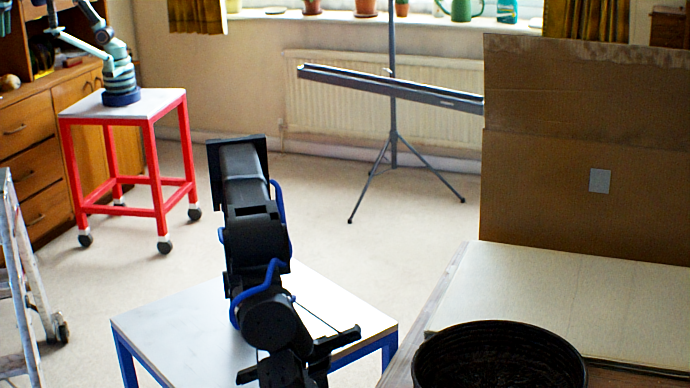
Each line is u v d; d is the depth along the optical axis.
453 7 3.646
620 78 1.476
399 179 3.980
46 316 2.613
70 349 2.691
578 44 1.475
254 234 0.875
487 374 1.279
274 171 4.160
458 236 3.367
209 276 3.147
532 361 1.289
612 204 1.612
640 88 1.470
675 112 1.466
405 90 3.386
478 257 1.615
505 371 1.282
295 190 3.912
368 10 3.838
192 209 3.613
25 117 3.168
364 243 3.351
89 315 2.900
